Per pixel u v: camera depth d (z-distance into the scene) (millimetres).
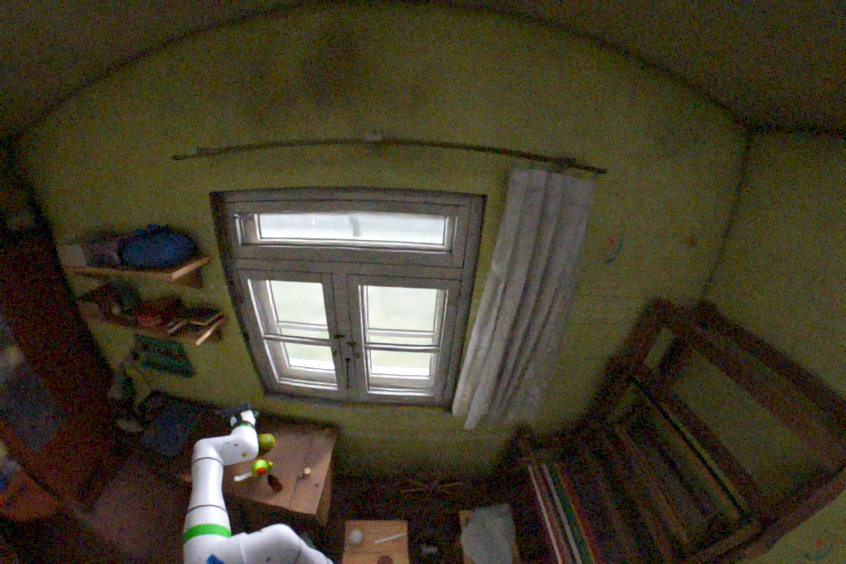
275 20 488
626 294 909
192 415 1055
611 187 729
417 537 1101
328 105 620
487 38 546
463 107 636
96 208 663
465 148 602
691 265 859
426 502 1327
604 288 894
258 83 571
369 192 763
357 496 1323
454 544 1049
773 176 515
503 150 598
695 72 462
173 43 458
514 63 577
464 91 616
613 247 822
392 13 510
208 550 293
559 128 656
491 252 824
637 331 999
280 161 680
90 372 905
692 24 290
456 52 566
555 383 1106
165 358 952
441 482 1496
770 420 477
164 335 679
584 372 1087
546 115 641
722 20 222
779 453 390
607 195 742
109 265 621
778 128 437
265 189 740
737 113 537
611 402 969
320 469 933
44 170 519
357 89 606
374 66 579
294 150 669
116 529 618
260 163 677
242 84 565
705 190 713
